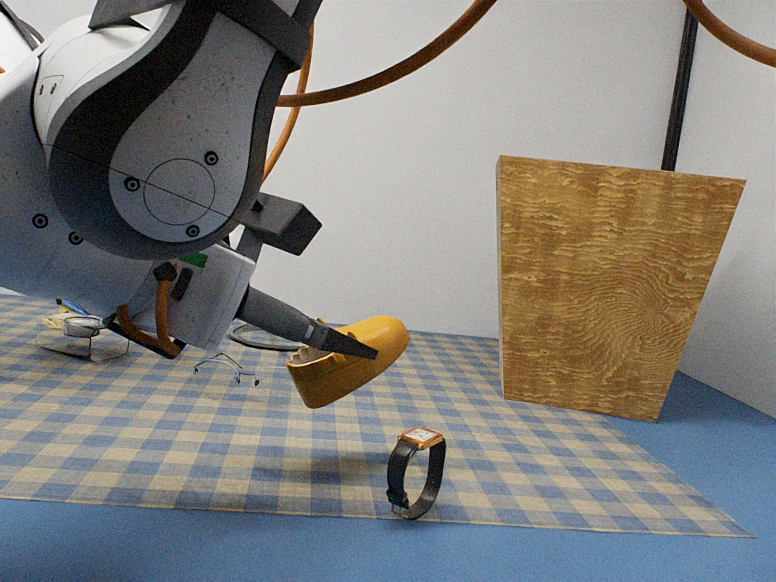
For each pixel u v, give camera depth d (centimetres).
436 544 50.4
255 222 47.3
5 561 41.8
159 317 40.5
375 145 127.5
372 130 127.0
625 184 83.7
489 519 55.3
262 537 48.5
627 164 133.8
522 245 86.9
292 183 126.7
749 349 105.8
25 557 42.5
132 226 30.5
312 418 74.6
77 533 46.2
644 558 52.0
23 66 36.2
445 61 126.8
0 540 44.1
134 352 93.7
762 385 102.0
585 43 129.4
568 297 87.4
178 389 79.6
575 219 85.3
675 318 86.1
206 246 34.6
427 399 87.0
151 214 30.3
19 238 36.2
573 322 88.0
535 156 131.4
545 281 87.4
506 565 48.6
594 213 84.9
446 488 60.3
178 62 29.1
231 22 29.7
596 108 131.5
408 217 130.2
